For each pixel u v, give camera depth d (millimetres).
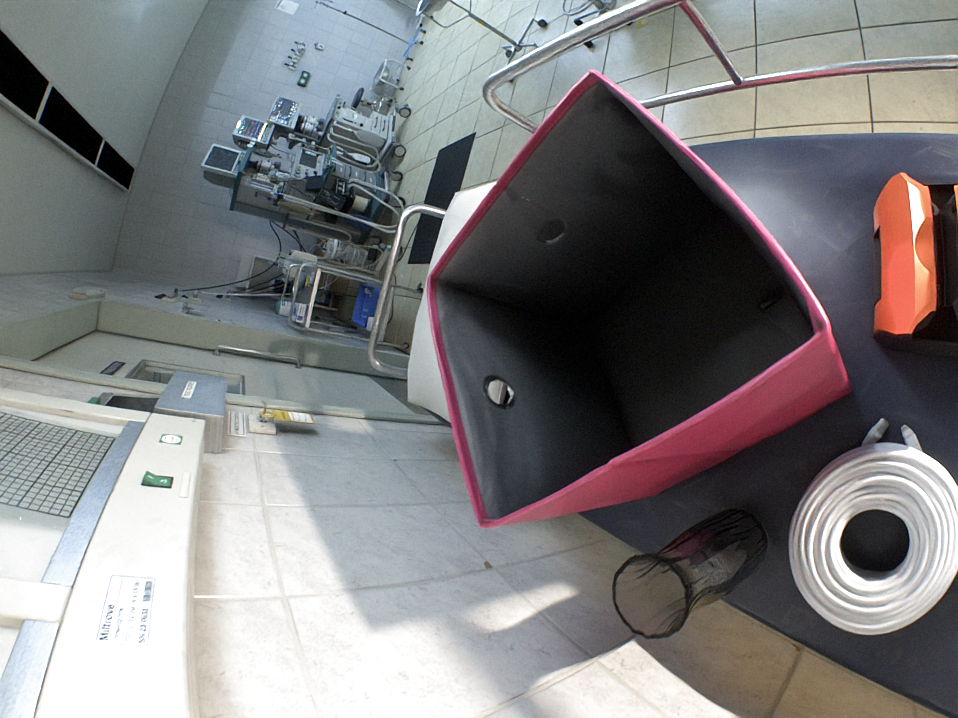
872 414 275
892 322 228
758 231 159
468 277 442
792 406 244
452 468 908
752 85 354
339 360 2465
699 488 416
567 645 394
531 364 459
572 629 425
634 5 307
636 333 511
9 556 157
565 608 468
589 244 440
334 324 3347
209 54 3457
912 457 205
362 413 1111
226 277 4332
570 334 542
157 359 1513
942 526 172
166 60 2914
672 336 467
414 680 302
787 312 352
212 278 4231
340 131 3659
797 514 285
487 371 411
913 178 243
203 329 1944
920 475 197
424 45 4372
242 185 2895
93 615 159
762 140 391
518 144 2228
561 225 408
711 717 282
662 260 491
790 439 342
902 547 223
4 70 767
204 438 542
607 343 545
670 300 475
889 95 681
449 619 405
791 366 151
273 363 2168
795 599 295
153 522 282
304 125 3613
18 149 1168
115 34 1676
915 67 193
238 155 3014
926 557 177
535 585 512
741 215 191
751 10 1047
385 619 377
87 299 1488
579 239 430
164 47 2691
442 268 424
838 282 316
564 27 2023
